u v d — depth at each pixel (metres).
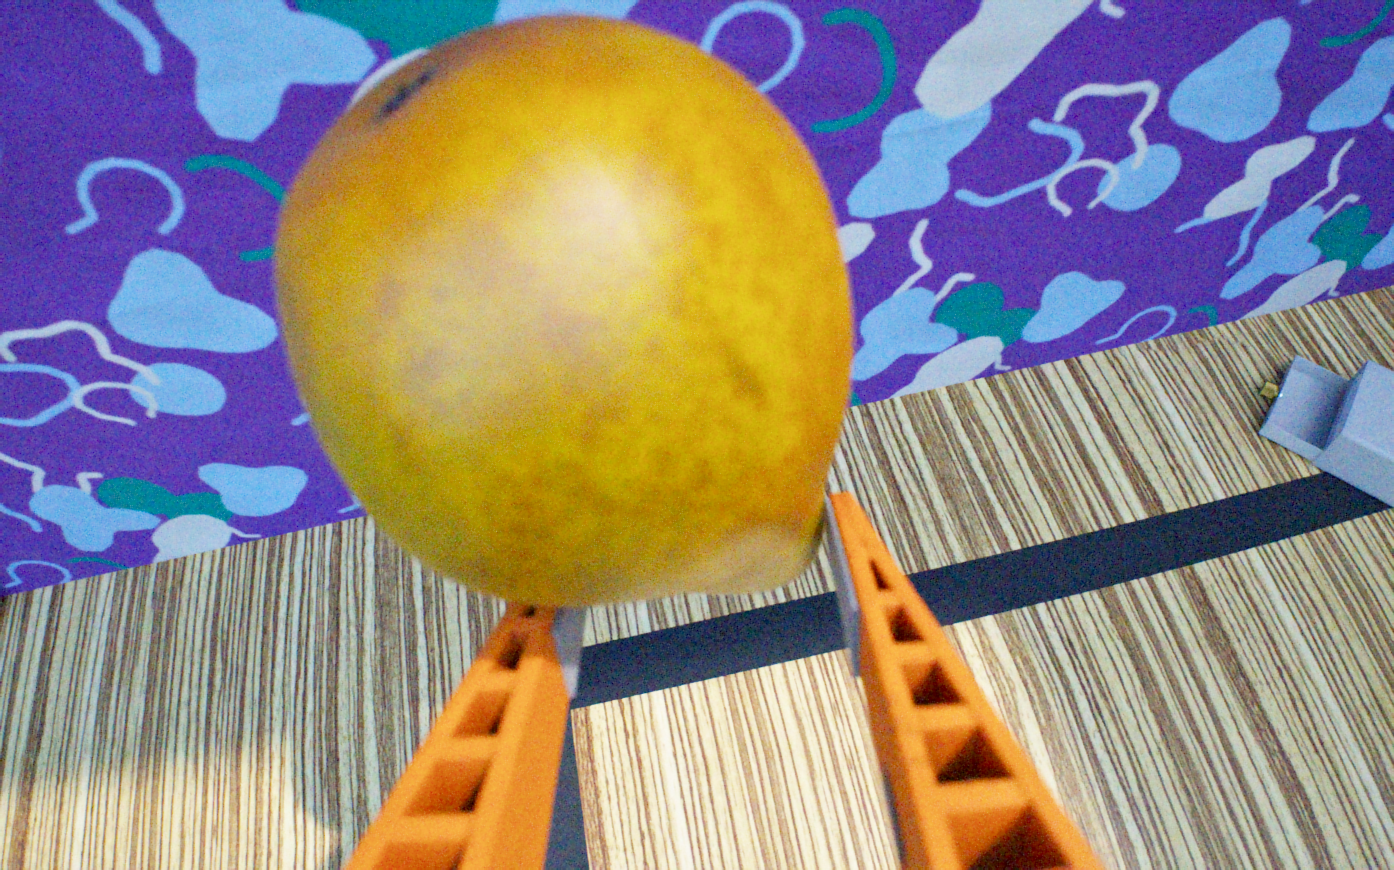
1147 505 0.506
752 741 0.456
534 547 0.085
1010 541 0.503
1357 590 0.461
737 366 0.080
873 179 0.399
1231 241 0.494
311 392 0.084
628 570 0.090
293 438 0.474
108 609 0.538
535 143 0.072
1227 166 0.437
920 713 0.102
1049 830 0.085
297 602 0.528
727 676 0.476
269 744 0.479
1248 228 0.487
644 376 0.075
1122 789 0.421
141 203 0.326
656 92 0.079
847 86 0.352
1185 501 0.504
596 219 0.072
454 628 0.509
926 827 0.087
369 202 0.074
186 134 0.306
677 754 0.456
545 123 0.073
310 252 0.078
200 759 0.477
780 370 0.084
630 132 0.075
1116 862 0.403
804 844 0.425
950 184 0.412
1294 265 0.529
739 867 0.422
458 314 0.072
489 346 0.073
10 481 0.451
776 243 0.082
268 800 0.461
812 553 0.158
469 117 0.074
